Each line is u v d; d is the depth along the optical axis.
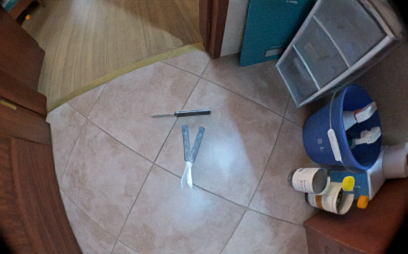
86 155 0.487
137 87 0.549
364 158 0.298
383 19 0.103
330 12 0.396
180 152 0.489
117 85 0.554
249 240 0.409
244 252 0.397
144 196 0.454
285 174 0.463
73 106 0.538
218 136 0.500
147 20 0.642
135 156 0.487
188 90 0.541
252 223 0.425
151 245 0.409
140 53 0.589
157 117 0.511
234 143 0.494
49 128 0.502
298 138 0.492
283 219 0.422
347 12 0.315
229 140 0.496
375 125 0.291
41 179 0.368
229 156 0.484
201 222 0.432
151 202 0.449
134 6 0.681
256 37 0.438
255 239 0.409
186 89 0.542
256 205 0.441
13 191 0.216
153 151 0.491
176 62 0.572
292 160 0.473
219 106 0.525
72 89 0.559
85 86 0.557
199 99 0.532
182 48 0.585
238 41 0.511
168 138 0.501
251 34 0.422
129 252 0.397
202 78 0.552
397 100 0.225
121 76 0.563
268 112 0.517
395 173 0.193
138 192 0.457
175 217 0.437
